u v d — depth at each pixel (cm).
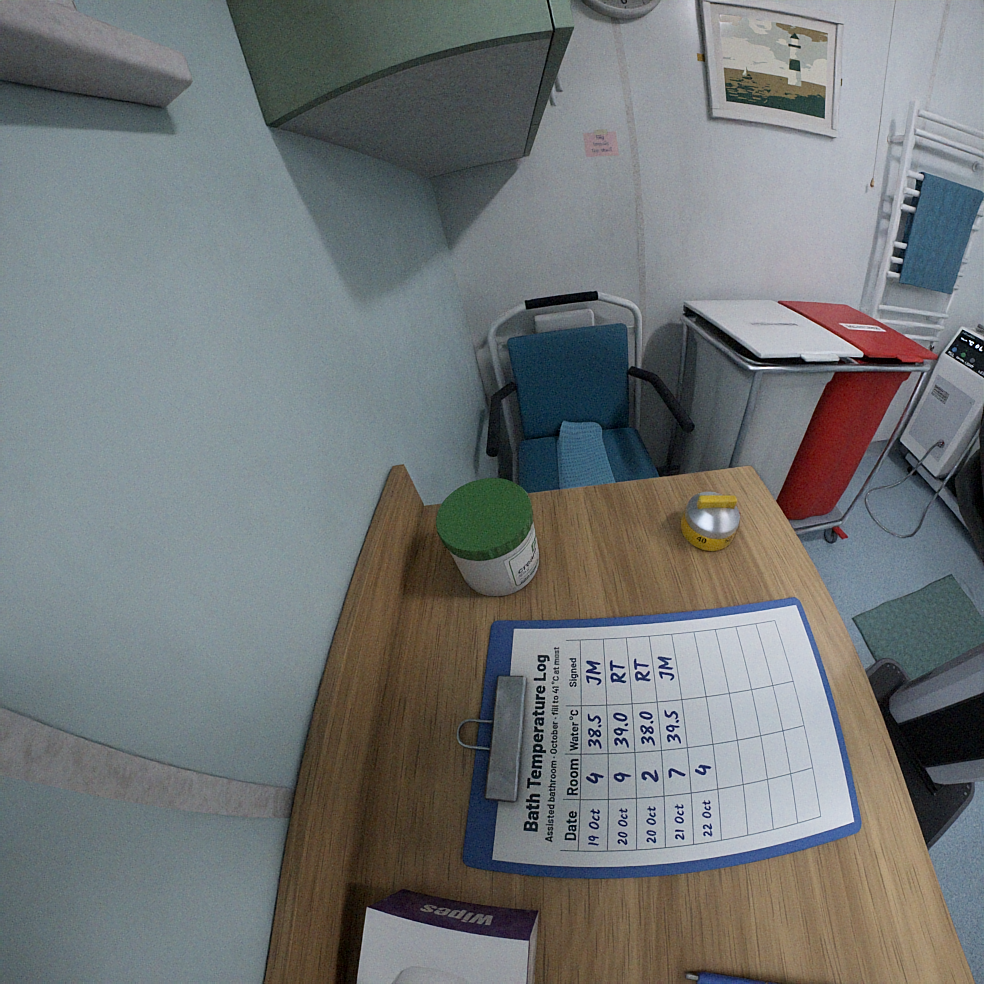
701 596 30.5
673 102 55.8
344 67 15.6
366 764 23.8
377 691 28.7
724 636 26.6
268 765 16.5
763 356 62.1
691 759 20.1
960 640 59.1
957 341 71.9
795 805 14.5
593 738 23.4
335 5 11.2
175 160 11.3
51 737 5.3
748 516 35.6
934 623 68.9
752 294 94.2
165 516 14.1
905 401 110.2
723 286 94.3
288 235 24.5
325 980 8.8
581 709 25.4
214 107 12.5
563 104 61.0
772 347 62.8
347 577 31.6
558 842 17.9
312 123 21.9
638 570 34.5
